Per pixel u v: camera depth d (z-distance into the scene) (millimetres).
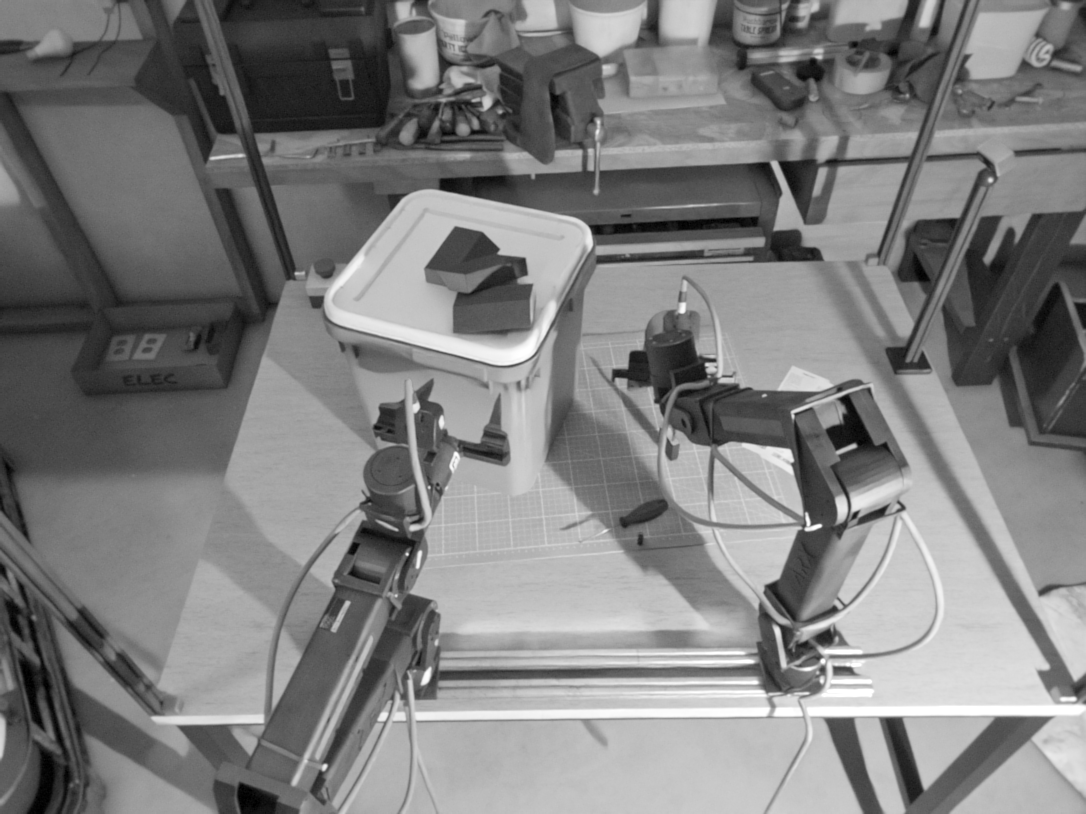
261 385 1445
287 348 1505
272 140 1794
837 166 1821
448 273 1077
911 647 891
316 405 1409
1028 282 2116
